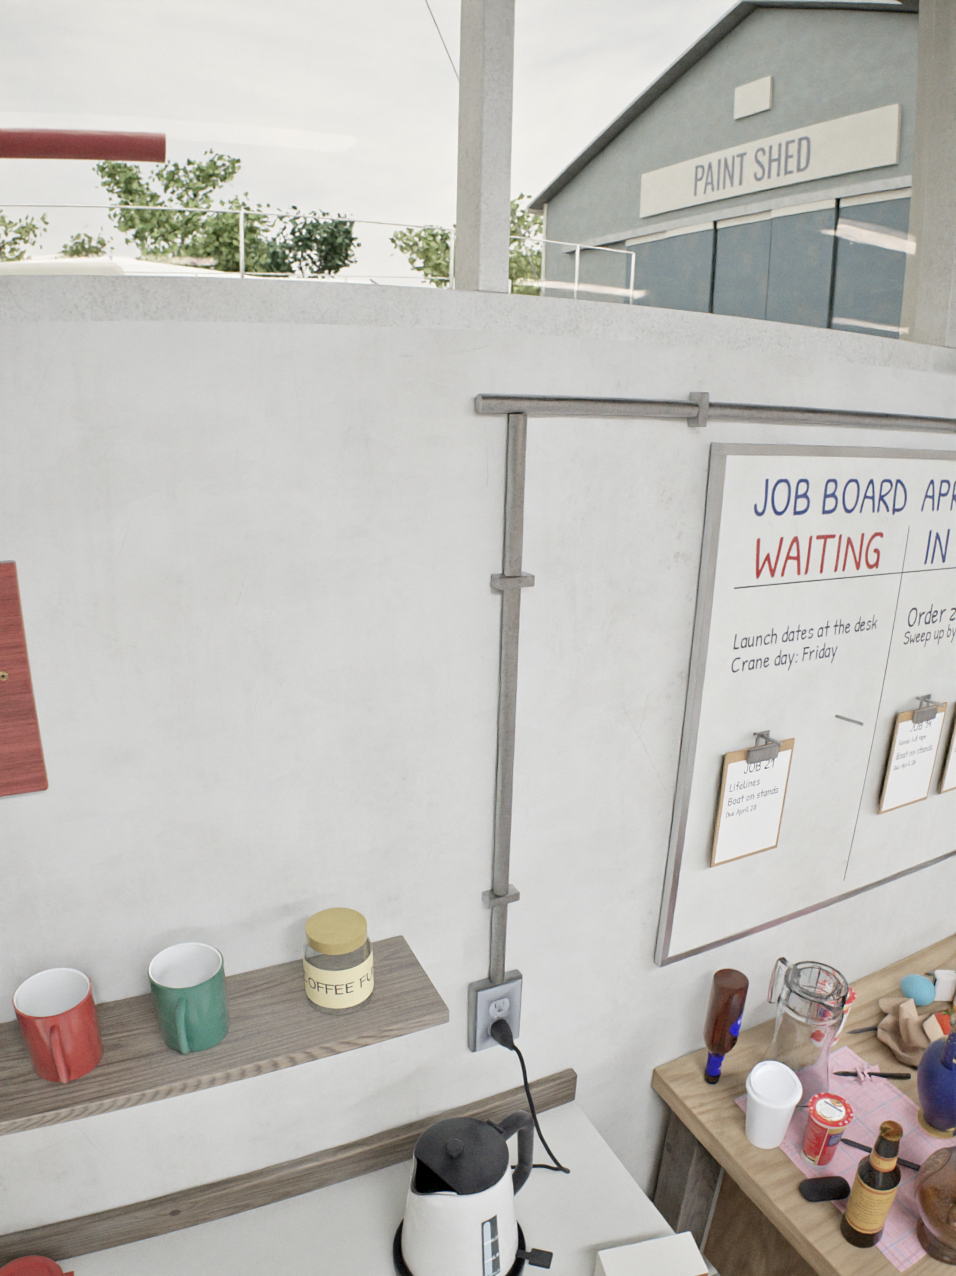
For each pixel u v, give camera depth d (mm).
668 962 1314
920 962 1679
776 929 1453
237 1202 1081
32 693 790
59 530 774
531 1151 1084
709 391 1052
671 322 1067
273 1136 1102
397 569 940
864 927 1588
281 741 939
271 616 892
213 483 826
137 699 855
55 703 819
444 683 1009
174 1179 1052
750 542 1131
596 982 1285
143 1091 806
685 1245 992
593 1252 1051
